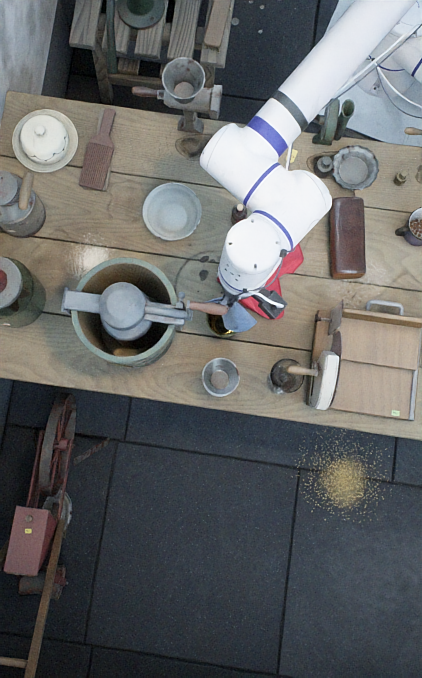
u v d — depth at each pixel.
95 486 2.498
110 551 2.463
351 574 2.448
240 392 1.789
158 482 2.499
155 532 2.472
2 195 1.657
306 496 2.489
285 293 1.829
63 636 2.421
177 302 1.516
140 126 1.903
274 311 1.430
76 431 2.528
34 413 2.539
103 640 2.418
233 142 1.315
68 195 1.873
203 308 1.378
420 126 2.101
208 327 1.703
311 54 1.323
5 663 1.827
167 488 2.495
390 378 1.759
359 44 1.306
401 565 2.452
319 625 2.423
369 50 1.326
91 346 1.536
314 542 2.465
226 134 1.318
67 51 2.674
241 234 1.264
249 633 2.419
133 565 2.455
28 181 1.652
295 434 2.523
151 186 1.876
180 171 1.883
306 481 2.498
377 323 1.763
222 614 2.429
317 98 1.317
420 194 1.869
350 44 1.303
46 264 1.844
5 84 2.055
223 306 1.379
